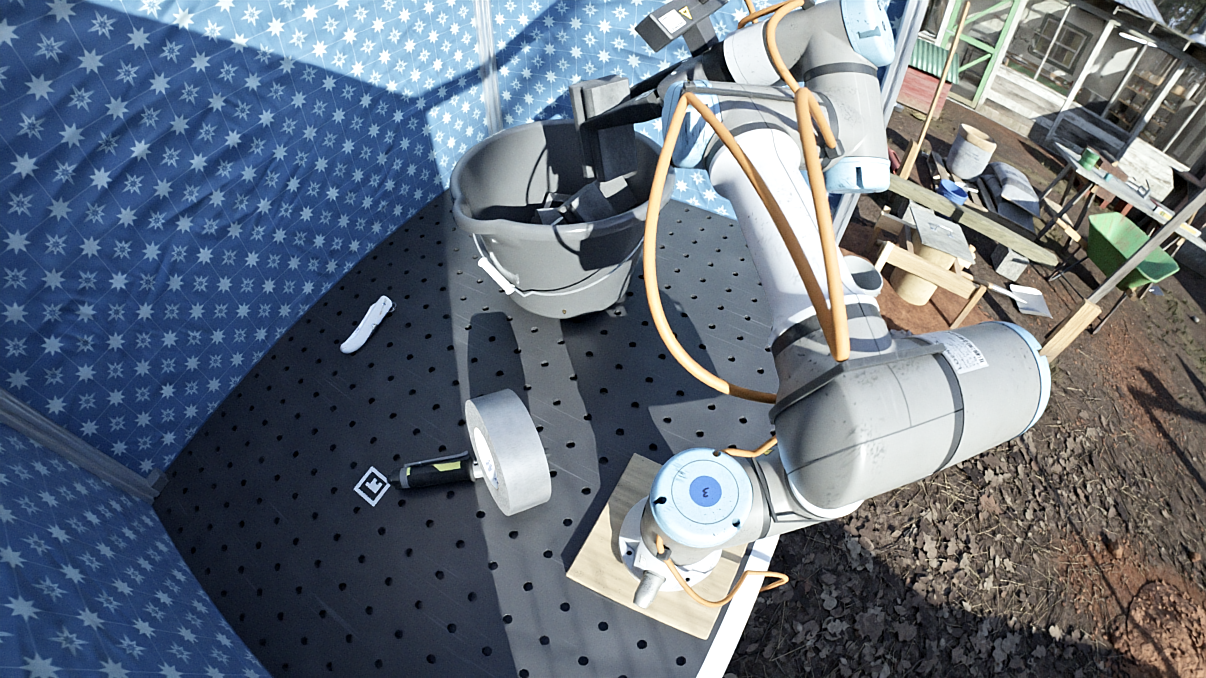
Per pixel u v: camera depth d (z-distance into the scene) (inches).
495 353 28.40
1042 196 105.15
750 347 29.01
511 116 41.08
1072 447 56.38
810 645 42.48
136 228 15.70
